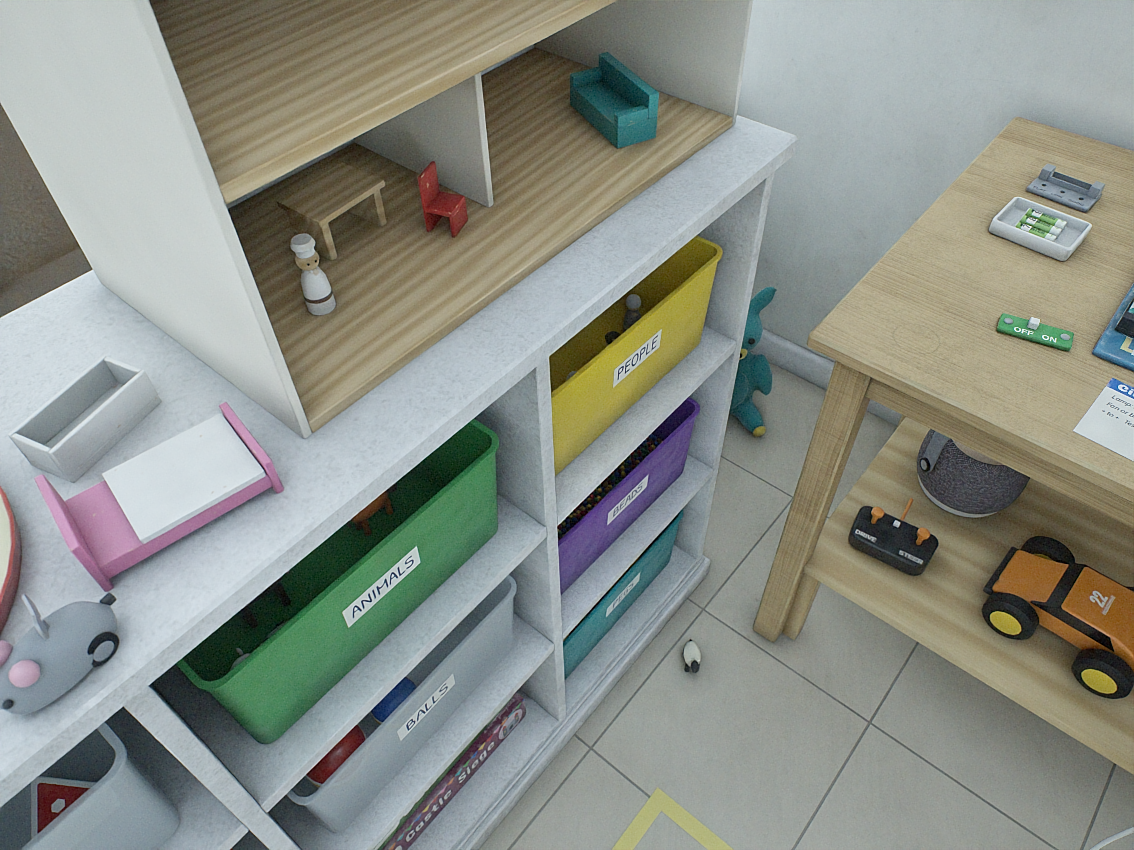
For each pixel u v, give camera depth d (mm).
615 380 942
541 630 1117
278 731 747
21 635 513
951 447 1283
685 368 1073
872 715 1374
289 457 606
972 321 956
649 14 898
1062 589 1168
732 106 897
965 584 1268
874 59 1385
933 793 1289
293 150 490
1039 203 1112
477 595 855
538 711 1323
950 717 1369
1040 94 1252
